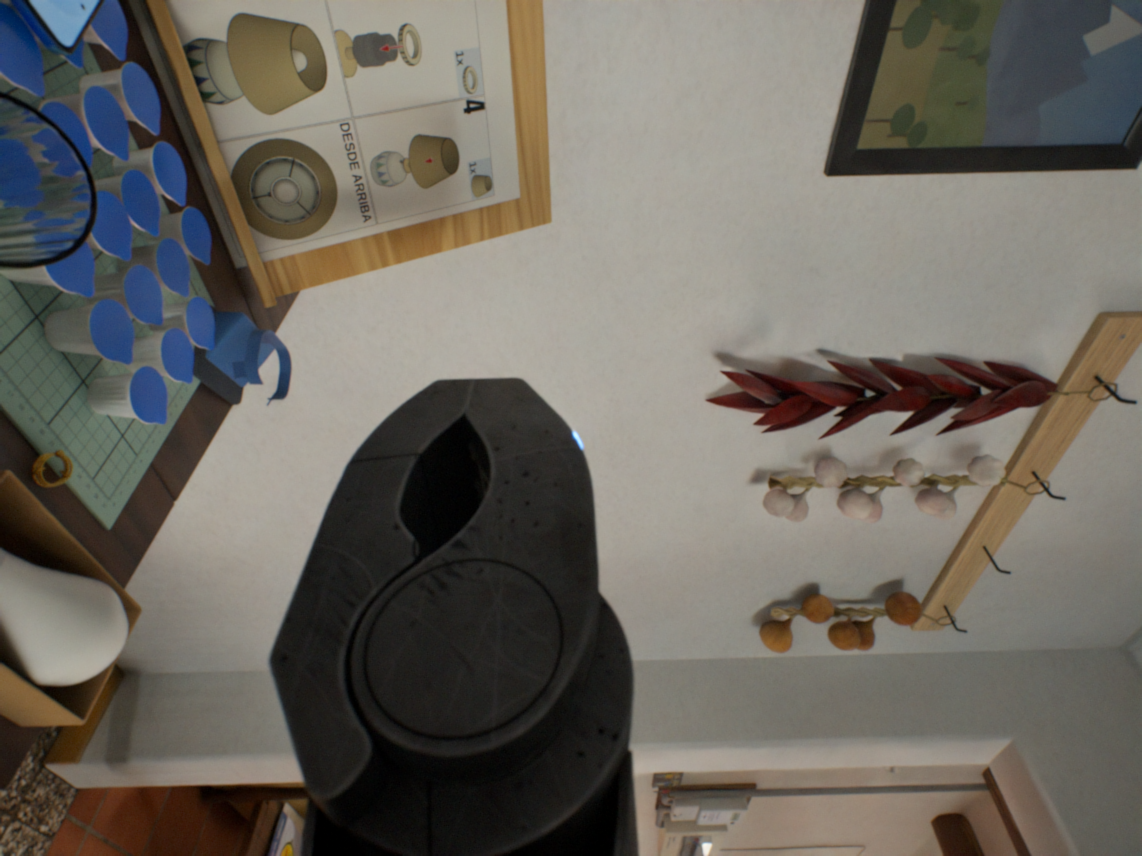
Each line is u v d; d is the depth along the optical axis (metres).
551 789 0.113
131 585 1.296
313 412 1.003
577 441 0.167
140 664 1.505
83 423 0.412
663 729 1.413
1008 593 1.375
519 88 0.658
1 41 0.321
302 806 2.143
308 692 0.113
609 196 0.783
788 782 2.080
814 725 1.414
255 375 0.540
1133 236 0.831
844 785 2.110
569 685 0.116
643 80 0.697
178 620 1.384
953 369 0.931
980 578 1.335
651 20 0.660
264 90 0.543
